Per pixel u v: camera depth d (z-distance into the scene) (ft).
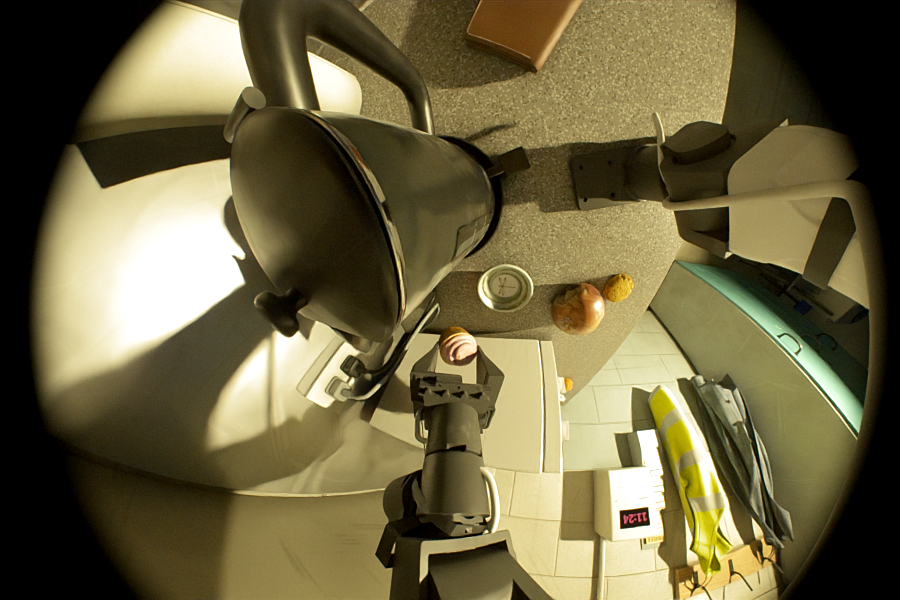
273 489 0.277
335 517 0.389
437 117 0.378
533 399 0.771
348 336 0.346
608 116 0.218
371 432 0.987
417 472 0.378
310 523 0.269
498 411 0.770
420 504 0.223
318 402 0.541
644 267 0.533
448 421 0.436
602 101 0.190
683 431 0.731
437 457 0.327
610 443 1.353
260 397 0.364
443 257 0.250
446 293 1.050
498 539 0.178
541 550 0.712
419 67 0.226
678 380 1.413
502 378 0.577
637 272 0.567
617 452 1.229
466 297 1.033
